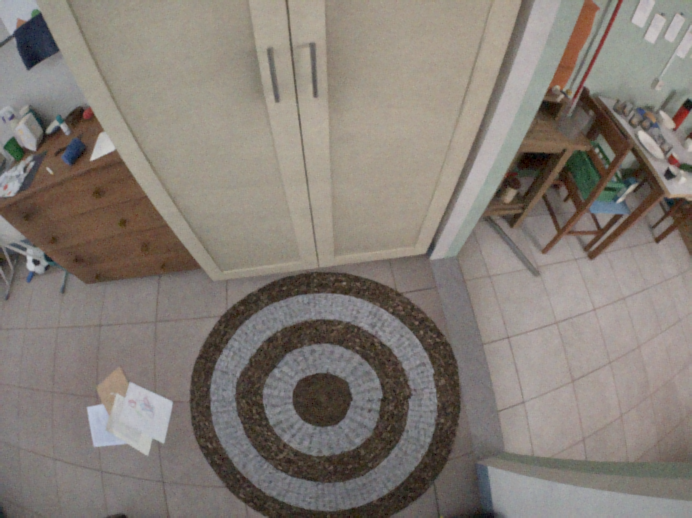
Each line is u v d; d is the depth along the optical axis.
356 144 0.836
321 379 1.279
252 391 1.245
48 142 0.848
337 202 1.056
